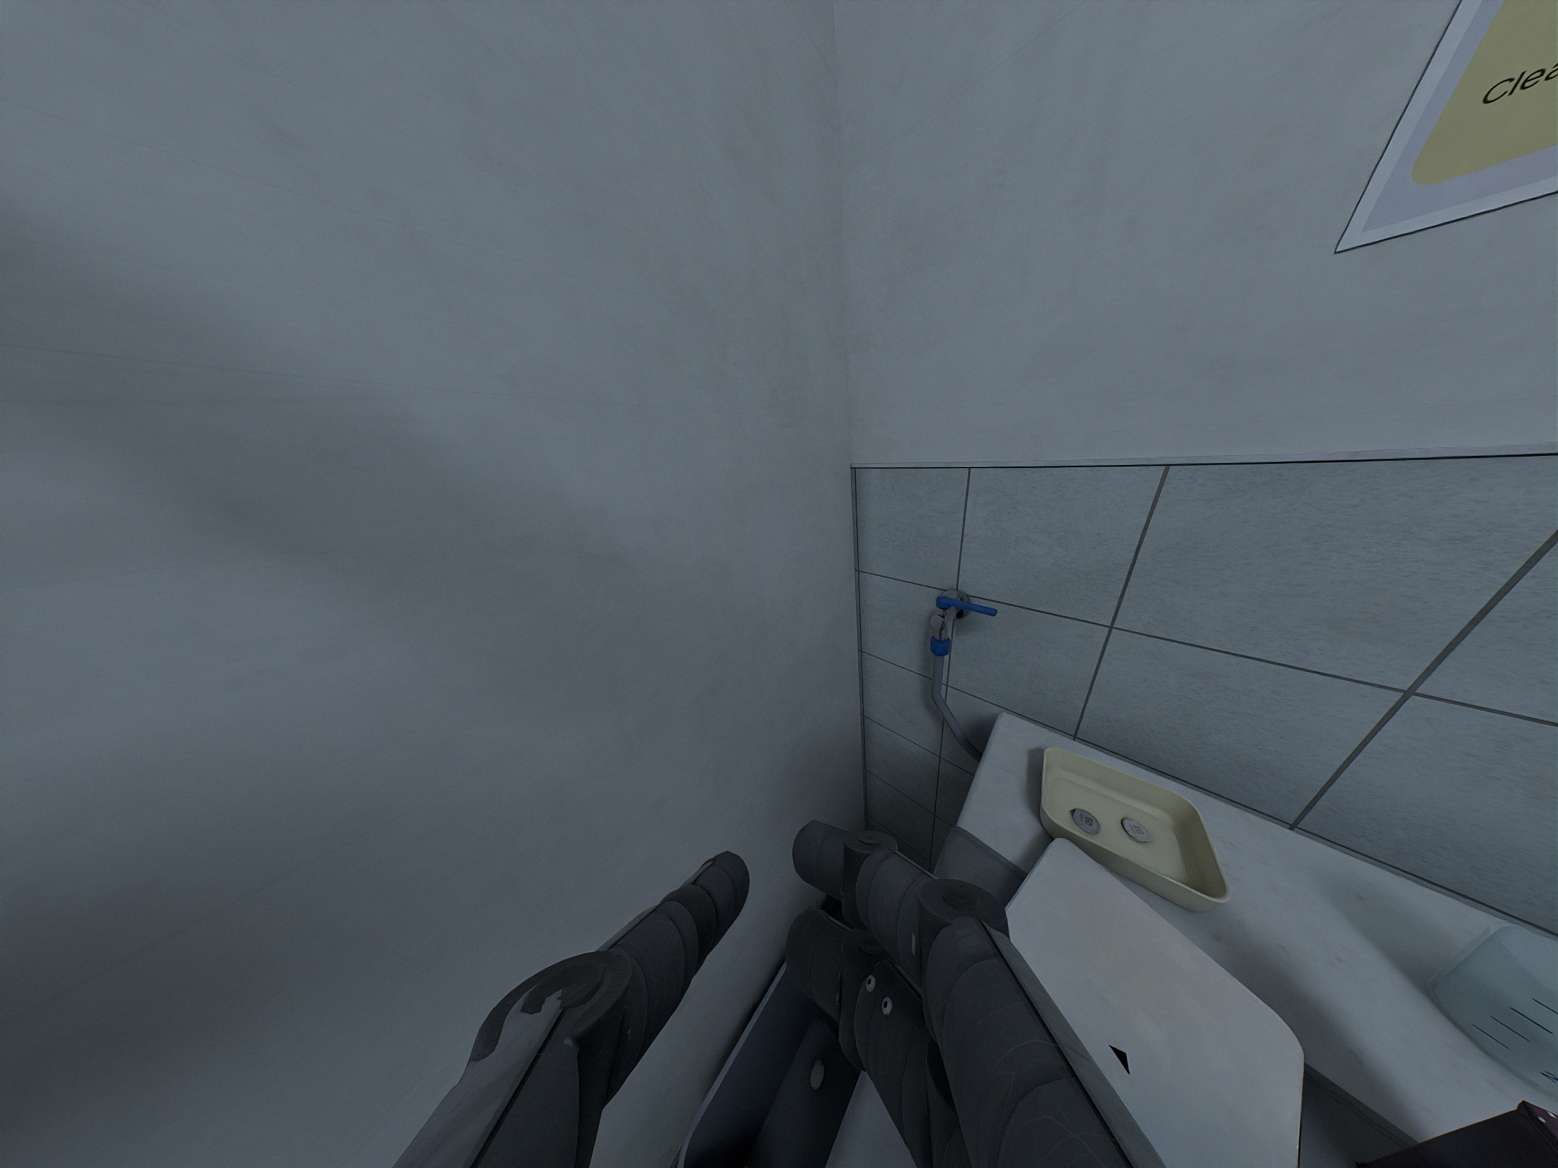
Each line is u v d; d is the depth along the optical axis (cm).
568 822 33.0
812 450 49.2
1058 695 49.4
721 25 30.3
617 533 30.9
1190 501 34.0
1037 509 42.4
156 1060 20.0
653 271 29.3
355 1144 26.9
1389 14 22.7
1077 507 39.8
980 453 44.4
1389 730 32.1
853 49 38.5
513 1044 5.0
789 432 44.9
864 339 48.6
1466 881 33.0
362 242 19.0
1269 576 32.8
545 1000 5.6
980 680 56.7
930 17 34.2
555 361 25.5
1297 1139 19.1
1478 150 22.3
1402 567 28.5
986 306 38.7
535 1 22.3
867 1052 7.3
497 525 24.8
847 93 40.1
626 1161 49.8
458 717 25.4
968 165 35.8
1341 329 26.6
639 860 40.3
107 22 14.7
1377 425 27.1
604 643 32.0
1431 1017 24.2
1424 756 31.5
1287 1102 19.9
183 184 15.9
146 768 17.7
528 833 30.6
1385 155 23.8
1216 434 31.8
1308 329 27.3
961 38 33.3
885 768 83.3
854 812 91.8
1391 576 28.9
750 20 32.0
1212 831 34.0
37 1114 18.2
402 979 26.5
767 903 65.4
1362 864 31.5
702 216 31.6
